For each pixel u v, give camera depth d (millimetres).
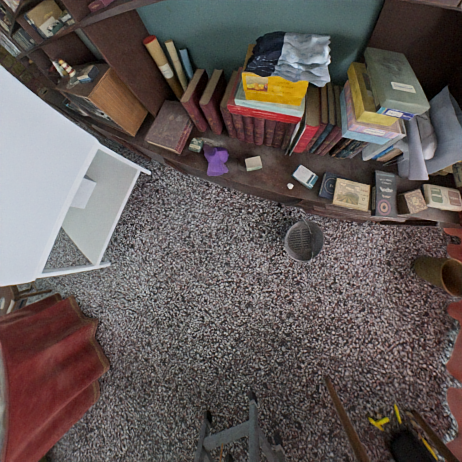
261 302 704
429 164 282
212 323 679
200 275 940
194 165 793
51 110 708
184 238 1156
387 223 543
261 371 393
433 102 301
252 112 528
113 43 624
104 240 1078
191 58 844
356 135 369
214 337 607
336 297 554
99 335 673
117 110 831
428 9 194
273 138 682
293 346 448
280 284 748
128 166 1463
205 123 873
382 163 482
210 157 762
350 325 410
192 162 805
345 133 388
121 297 899
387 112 265
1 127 477
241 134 733
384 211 365
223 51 723
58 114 747
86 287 976
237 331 607
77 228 1189
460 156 185
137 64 768
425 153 280
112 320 763
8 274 390
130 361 531
